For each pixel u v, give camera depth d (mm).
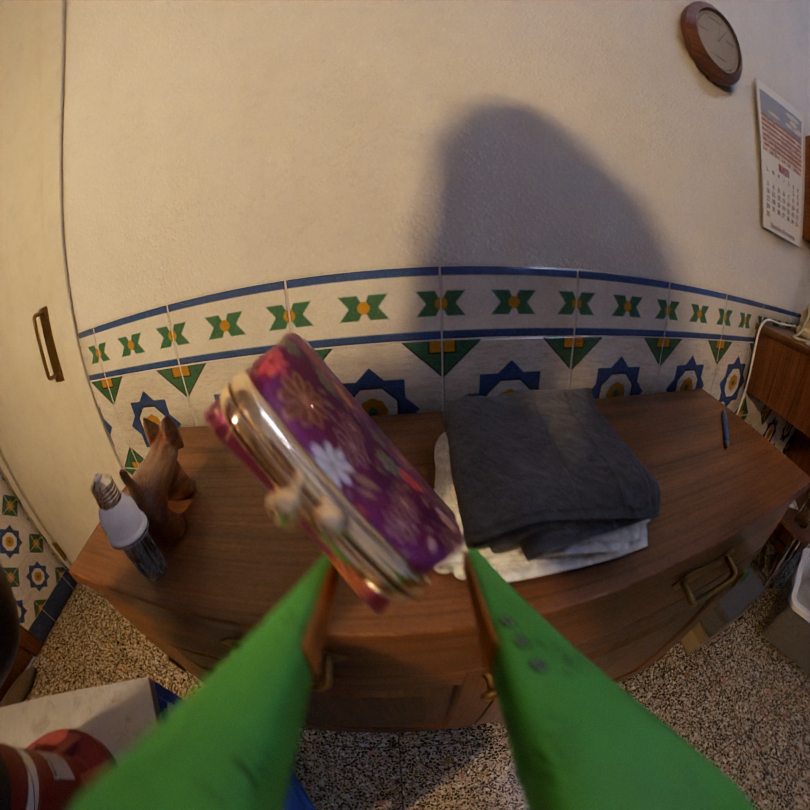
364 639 208
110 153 287
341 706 363
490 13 243
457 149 360
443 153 363
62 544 710
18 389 444
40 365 430
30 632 464
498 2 230
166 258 391
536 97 318
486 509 247
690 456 343
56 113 205
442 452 359
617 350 486
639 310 458
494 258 428
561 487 244
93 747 112
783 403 402
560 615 214
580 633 271
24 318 378
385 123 340
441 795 390
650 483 247
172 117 287
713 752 266
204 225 379
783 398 401
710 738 303
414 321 457
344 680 289
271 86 295
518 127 343
